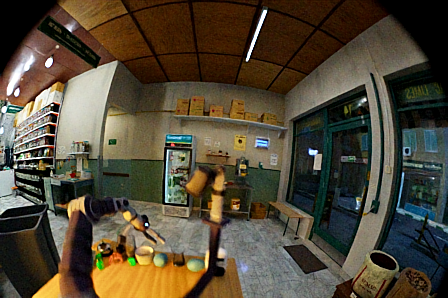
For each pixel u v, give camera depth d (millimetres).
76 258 113
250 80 2782
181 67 2378
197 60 2135
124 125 3157
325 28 747
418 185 3174
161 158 3357
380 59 434
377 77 616
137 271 452
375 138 913
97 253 464
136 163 3344
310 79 1982
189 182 305
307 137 9165
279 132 3269
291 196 3386
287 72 2158
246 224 2948
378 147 887
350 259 1127
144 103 3092
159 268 502
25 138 1474
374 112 848
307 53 1426
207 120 3215
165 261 509
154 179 3432
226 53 1901
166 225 2537
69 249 114
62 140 1939
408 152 3487
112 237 1764
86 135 1987
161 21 1029
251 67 2260
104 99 1895
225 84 3064
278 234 2517
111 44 1204
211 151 3382
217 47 1744
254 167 3483
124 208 365
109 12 509
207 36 1465
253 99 3198
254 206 3269
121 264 462
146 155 3325
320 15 567
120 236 345
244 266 1598
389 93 570
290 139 3152
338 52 1049
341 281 1085
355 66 874
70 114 1856
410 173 3590
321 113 2241
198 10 904
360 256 989
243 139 3359
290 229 2744
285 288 1183
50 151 1849
